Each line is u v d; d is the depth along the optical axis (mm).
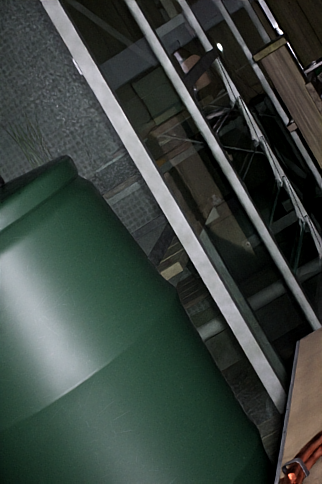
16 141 4769
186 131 4374
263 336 2877
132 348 1936
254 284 5323
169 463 1941
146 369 1946
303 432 974
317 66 4076
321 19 5056
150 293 2005
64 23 2262
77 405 1908
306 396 1046
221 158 2920
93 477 1922
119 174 4439
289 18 5073
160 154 4404
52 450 1920
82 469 1921
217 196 5268
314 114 3288
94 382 1908
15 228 1920
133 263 2011
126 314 1952
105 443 1916
